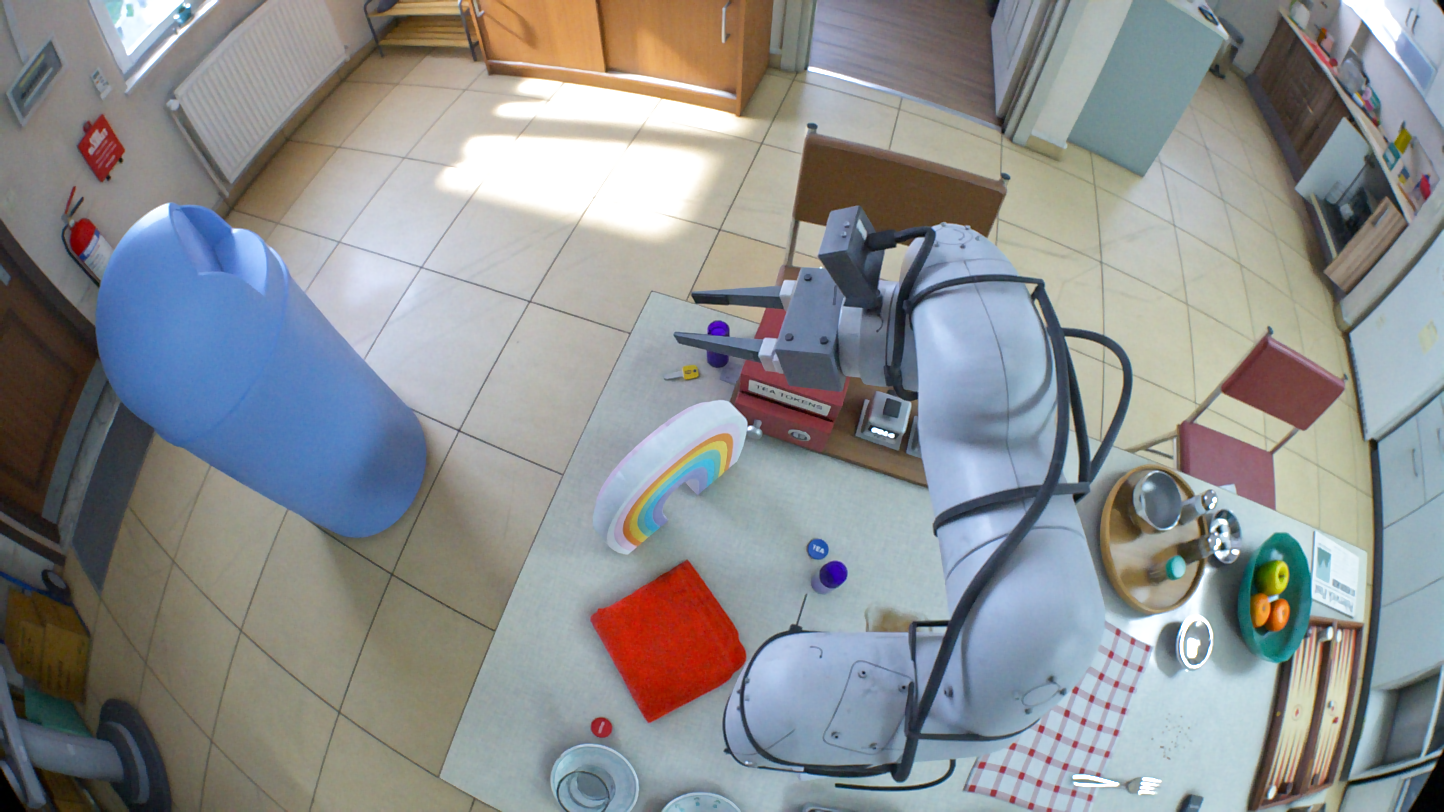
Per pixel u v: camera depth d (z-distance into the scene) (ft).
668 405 2.860
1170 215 6.919
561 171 6.839
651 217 6.499
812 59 7.949
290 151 7.355
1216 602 2.337
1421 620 2.511
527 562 2.518
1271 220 7.207
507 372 5.649
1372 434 4.973
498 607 4.672
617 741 2.182
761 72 7.535
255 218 6.732
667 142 7.052
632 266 6.200
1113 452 2.753
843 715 0.889
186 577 4.481
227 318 2.538
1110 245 6.550
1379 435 4.866
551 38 6.965
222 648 4.200
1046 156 7.232
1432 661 1.825
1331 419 5.442
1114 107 6.543
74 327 4.474
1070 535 0.809
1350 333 5.859
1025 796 2.000
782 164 6.896
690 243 6.338
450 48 8.300
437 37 7.979
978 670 0.774
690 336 1.611
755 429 2.603
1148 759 1.996
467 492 5.114
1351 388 5.687
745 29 6.117
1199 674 2.166
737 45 6.397
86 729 3.060
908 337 1.301
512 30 6.976
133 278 2.046
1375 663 3.295
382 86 7.927
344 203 6.738
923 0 9.110
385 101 7.719
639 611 2.384
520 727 2.187
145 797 2.864
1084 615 0.707
